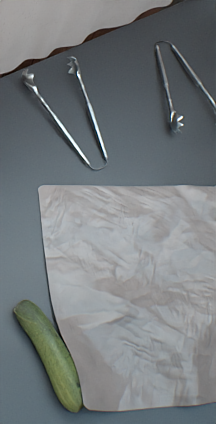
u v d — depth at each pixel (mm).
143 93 1166
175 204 1011
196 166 1081
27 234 945
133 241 964
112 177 1036
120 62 1205
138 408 812
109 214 984
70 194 992
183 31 1293
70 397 774
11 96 1106
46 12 1043
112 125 1105
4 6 941
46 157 1038
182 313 892
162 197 1014
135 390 828
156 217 990
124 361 848
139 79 1186
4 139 1046
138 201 1004
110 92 1153
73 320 871
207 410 831
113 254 945
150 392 830
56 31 1109
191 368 839
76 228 961
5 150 1032
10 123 1068
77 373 793
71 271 909
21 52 1109
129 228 975
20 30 1027
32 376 819
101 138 1066
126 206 999
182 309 898
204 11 1345
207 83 1211
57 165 1032
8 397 798
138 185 1035
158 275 937
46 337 817
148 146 1090
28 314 834
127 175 1044
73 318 873
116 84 1168
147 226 978
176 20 1311
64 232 954
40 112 1095
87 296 887
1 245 926
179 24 1305
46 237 943
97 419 800
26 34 1058
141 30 1273
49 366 802
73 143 1049
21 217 961
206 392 834
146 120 1126
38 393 807
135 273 932
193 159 1089
